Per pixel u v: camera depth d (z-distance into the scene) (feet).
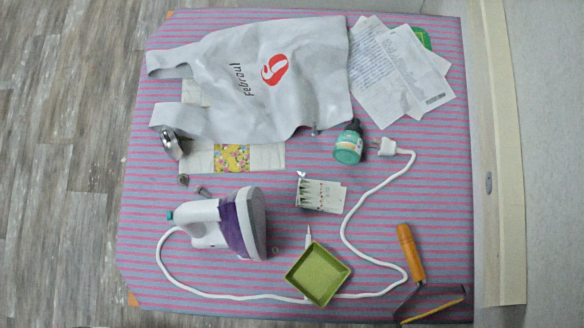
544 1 2.035
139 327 5.756
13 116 6.607
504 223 2.240
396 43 3.414
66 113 6.581
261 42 3.455
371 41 3.425
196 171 3.216
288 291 2.990
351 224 3.092
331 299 2.968
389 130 3.255
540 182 2.104
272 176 3.194
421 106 3.279
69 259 6.009
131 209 3.160
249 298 2.965
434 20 3.480
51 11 7.091
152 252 3.079
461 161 3.181
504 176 2.303
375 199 3.131
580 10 1.692
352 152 3.038
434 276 2.983
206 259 3.058
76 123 6.532
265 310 2.961
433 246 3.035
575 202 1.754
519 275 2.168
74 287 5.906
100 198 6.225
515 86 2.440
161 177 3.214
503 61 2.474
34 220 6.165
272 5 5.052
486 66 2.518
